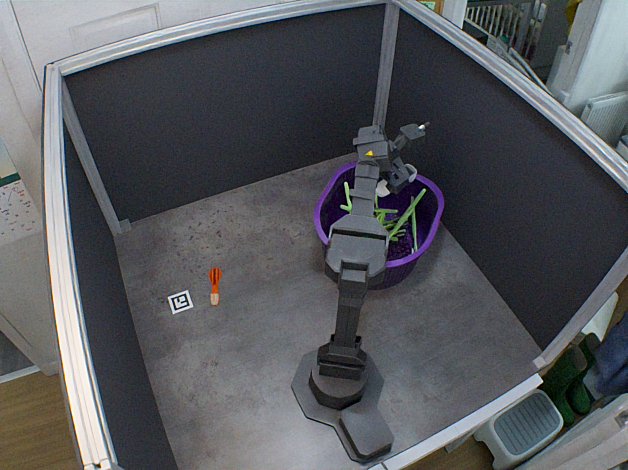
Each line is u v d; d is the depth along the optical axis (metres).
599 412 1.605
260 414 1.014
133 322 1.155
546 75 3.604
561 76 2.065
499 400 1.034
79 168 1.062
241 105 1.257
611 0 1.702
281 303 1.208
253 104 1.273
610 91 2.252
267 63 1.194
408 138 1.012
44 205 0.628
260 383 1.064
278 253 1.313
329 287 1.242
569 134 0.797
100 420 0.438
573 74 1.999
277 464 0.940
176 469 0.895
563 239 0.938
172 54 1.054
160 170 1.291
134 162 1.229
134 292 1.218
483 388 1.053
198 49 1.076
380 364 1.099
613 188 0.766
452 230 1.353
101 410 0.458
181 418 1.000
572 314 0.971
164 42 0.993
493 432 1.671
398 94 1.375
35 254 1.428
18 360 1.954
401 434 0.985
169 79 1.100
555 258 0.979
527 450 1.610
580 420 1.806
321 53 1.244
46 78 0.872
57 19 0.950
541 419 1.689
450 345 1.131
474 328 1.161
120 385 0.727
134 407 0.765
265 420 1.005
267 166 1.468
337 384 0.981
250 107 1.276
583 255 0.893
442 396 1.043
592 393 1.883
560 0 2.960
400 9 1.199
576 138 0.784
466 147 1.162
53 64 0.913
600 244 0.838
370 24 1.237
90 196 1.118
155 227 1.369
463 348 1.125
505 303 1.210
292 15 1.086
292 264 1.289
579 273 0.918
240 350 1.118
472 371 1.083
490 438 1.679
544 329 1.082
